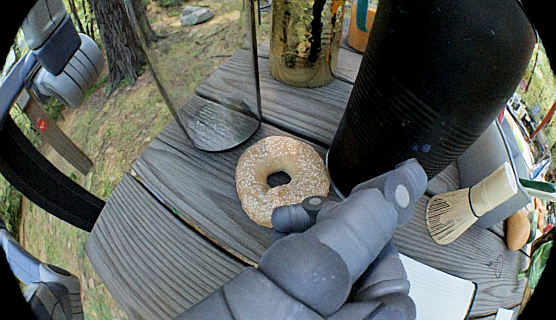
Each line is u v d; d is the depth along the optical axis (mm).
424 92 57
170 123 220
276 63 241
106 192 907
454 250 123
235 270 132
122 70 1606
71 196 330
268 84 259
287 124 216
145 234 142
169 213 158
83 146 1134
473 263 105
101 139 1172
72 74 101
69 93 106
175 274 125
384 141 93
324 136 207
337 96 247
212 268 132
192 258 135
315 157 161
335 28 184
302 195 141
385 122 86
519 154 77
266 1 3609
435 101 55
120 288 105
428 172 87
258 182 153
